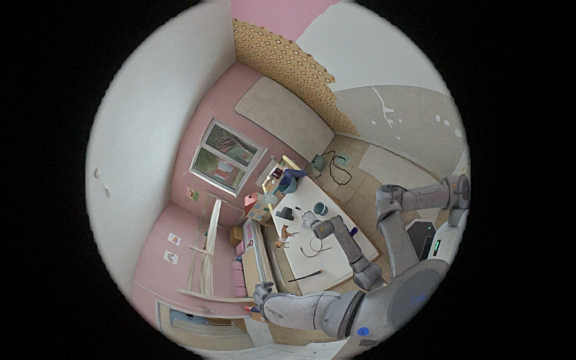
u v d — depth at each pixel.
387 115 0.510
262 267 1.338
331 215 0.599
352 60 0.285
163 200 1.363
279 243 0.665
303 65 0.693
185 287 0.563
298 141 1.875
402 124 0.393
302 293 0.385
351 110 0.965
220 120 1.517
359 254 0.265
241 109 1.440
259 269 1.287
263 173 2.115
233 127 1.653
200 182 1.898
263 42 0.443
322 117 1.766
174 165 1.525
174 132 1.010
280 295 0.081
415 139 0.319
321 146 1.999
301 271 0.515
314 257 0.521
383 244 0.558
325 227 0.388
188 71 0.402
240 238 2.147
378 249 0.255
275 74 1.140
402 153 0.631
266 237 2.232
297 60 0.642
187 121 1.227
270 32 0.268
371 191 0.987
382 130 0.749
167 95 0.404
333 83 0.738
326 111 1.461
